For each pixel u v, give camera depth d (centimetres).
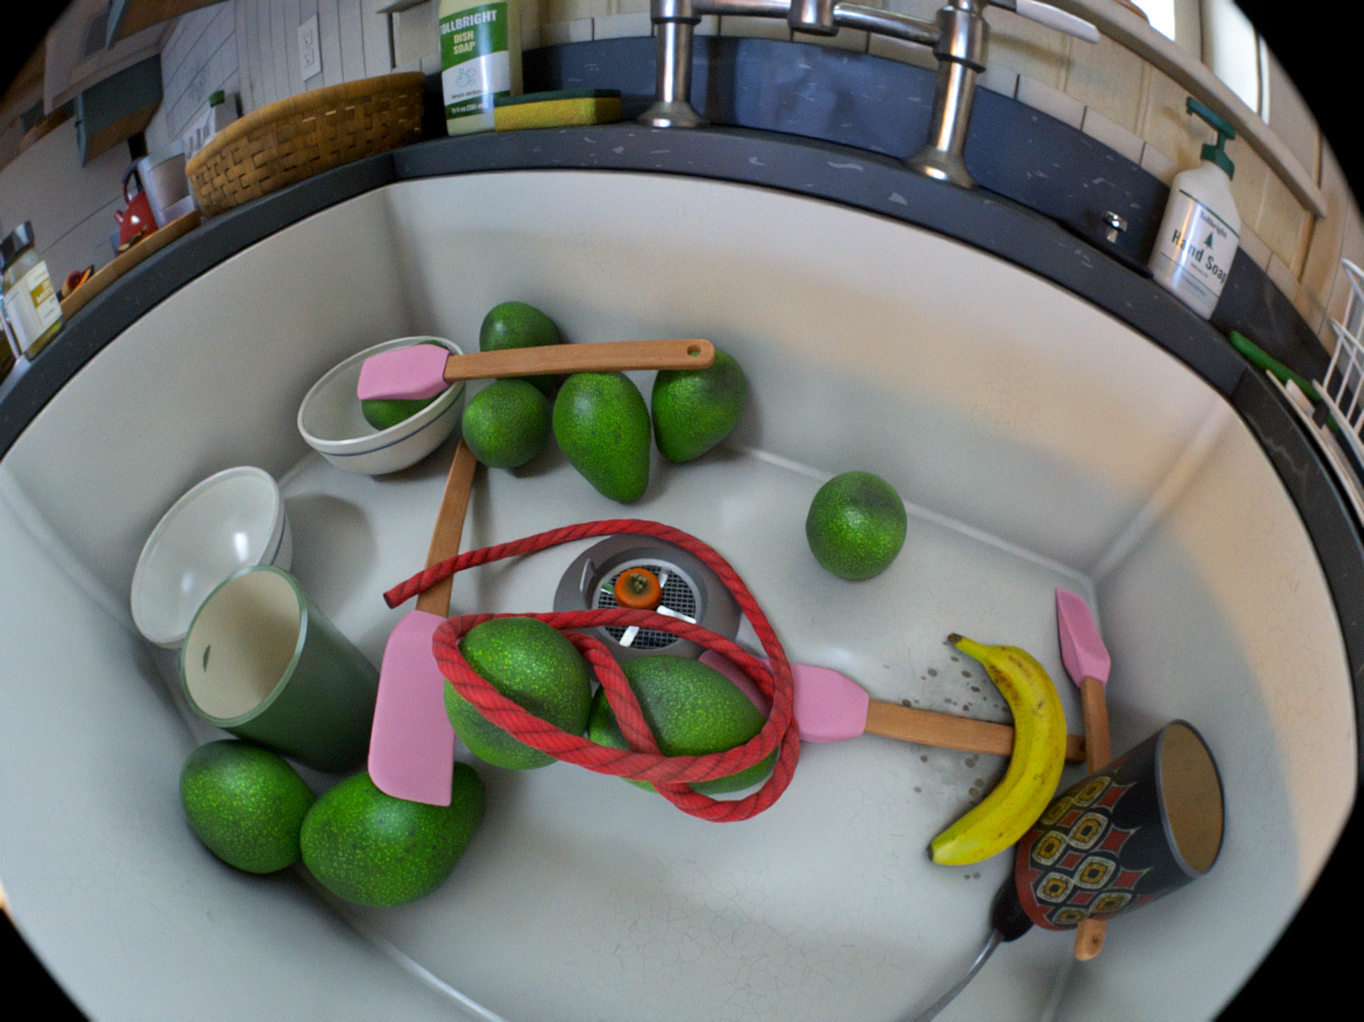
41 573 10.4
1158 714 15.1
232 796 10.8
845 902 16.2
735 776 17.8
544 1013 12.3
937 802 19.3
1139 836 8.1
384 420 34.4
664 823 19.7
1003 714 22.3
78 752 6.2
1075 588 28.3
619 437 29.4
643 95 33.0
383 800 14.6
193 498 24.9
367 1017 7.3
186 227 26.1
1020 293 20.2
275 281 27.4
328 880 11.5
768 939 15.3
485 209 32.4
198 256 20.6
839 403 31.5
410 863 13.3
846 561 24.6
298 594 16.9
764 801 16.9
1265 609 8.5
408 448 31.1
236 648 17.9
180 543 24.1
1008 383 24.1
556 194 29.4
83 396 14.4
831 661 25.7
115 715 11.0
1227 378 13.8
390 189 33.4
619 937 15.6
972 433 27.7
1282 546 7.9
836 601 28.5
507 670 15.3
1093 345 19.2
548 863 18.0
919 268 22.7
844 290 26.0
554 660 16.4
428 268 39.3
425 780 16.3
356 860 12.1
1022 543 30.6
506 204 31.4
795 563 30.5
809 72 26.2
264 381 30.0
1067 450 24.2
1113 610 24.2
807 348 29.9
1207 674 12.0
